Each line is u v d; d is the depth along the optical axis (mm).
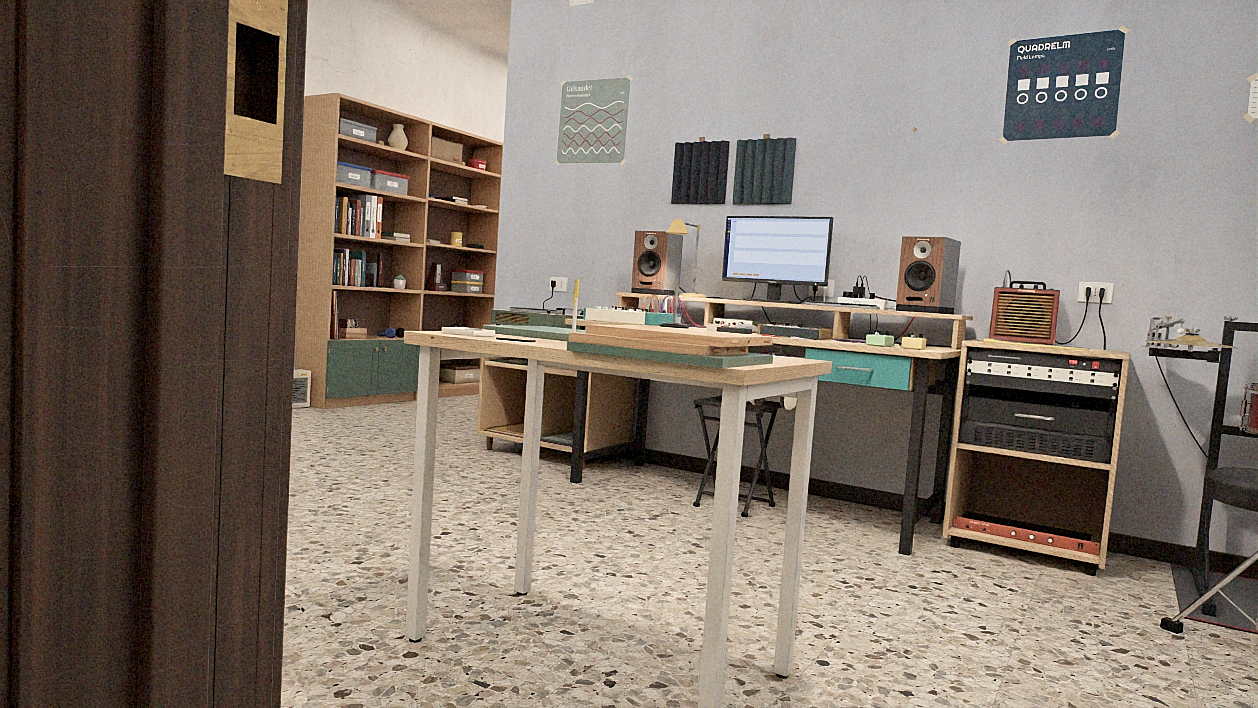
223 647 430
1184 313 3026
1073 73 3190
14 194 335
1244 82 2913
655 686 1800
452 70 6337
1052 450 2873
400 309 5959
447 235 6441
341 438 4326
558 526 2980
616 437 4141
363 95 5646
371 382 5507
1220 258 2964
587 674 1835
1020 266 3308
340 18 5426
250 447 432
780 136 3822
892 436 3593
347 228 5281
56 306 347
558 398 4260
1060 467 3230
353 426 4701
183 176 375
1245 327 2776
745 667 1926
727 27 3945
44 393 346
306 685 1698
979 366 2989
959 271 3429
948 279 3221
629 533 2954
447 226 6431
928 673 1964
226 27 386
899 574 2702
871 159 3606
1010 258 3326
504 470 3837
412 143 5847
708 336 1475
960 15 3398
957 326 3139
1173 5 3016
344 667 1787
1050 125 3236
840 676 1914
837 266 3699
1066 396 3235
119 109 360
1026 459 3293
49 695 360
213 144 386
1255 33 2893
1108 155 3137
